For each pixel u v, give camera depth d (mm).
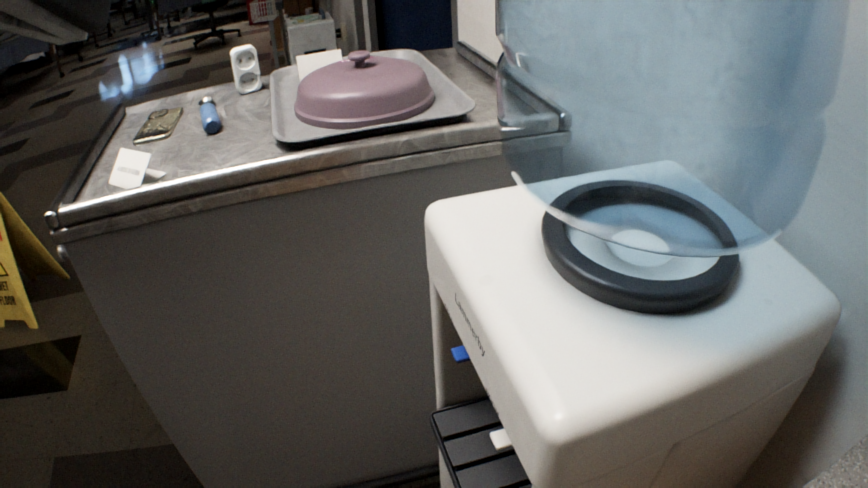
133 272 713
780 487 513
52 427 1415
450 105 879
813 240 448
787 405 445
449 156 751
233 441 970
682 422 358
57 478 1251
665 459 395
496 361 396
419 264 854
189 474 1324
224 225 720
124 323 755
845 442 410
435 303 610
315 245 781
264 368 885
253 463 1025
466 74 1030
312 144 772
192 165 760
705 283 384
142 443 1402
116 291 721
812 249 451
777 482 520
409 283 870
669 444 375
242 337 835
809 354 390
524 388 354
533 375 355
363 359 936
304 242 773
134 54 6174
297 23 3166
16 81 6507
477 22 1239
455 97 890
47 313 1908
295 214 744
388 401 1019
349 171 721
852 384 404
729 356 349
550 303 410
